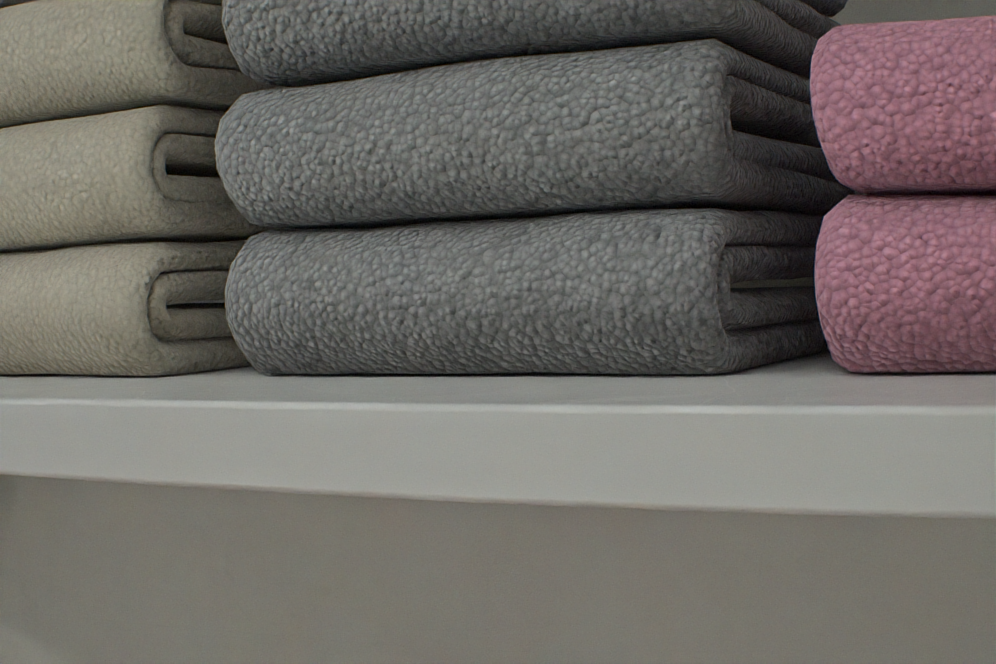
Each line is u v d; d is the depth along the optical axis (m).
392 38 0.414
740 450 0.294
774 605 0.608
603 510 0.643
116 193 0.458
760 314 0.399
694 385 0.351
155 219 0.463
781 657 0.608
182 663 0.765
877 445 0.281
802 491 0.288
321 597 0.718
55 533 0.805
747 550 0.613
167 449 0.365
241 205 0.440
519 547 0.664
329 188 0.422
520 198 0.399
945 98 0.332
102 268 0.462
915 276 0.339
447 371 0.416
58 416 0.383
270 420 0.349
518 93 0.389
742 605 0.615
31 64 0.478
